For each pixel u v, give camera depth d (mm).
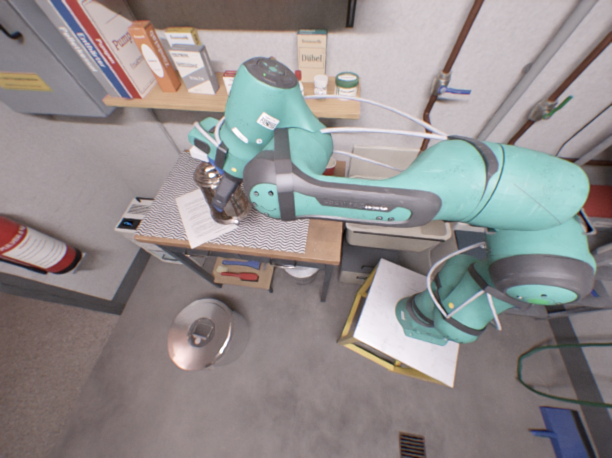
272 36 705
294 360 1450
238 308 1623
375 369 1412
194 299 1665
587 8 530
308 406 1330
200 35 729
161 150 1220
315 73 733
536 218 260
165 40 755
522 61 676
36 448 1275
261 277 1567
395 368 1275
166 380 1418
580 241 286
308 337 1514
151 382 1415
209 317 1248
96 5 578
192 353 1163
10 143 983
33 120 1050
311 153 298
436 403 1318
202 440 1269
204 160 418
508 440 1229
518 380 1360
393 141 976
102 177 1394
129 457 1243
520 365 1384
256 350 1485
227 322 1233
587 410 1255
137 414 1337
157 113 1014
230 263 1601
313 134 314
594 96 729
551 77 701
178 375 1429
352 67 750
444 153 269
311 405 1332
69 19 572
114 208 1494
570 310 1329
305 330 1536
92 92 838
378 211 267
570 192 242
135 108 1007
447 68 672
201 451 1246
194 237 910
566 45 631
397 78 761
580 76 689
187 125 1050
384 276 990
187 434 1284
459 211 279
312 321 1564
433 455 1209
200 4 661
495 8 587
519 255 301
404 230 1203
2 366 1486
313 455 1224
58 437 1296
